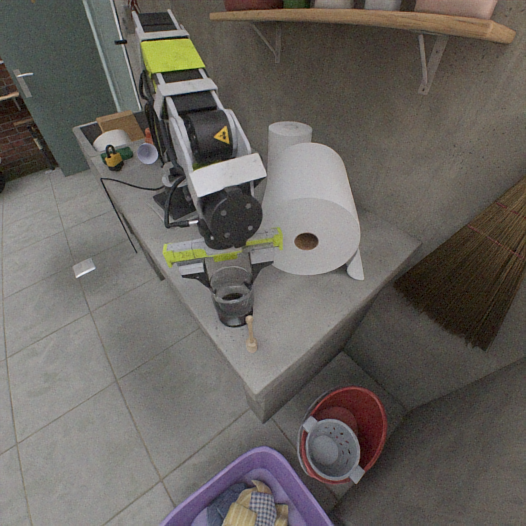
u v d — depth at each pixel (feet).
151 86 1.259
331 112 2.213
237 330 1.527
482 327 1.789
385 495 2.000
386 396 3.603
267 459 2.745
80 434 3.142
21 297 4.693
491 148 1.421
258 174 0.841
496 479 1.137
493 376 2.033
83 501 2.631
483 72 1.265
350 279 1.816
